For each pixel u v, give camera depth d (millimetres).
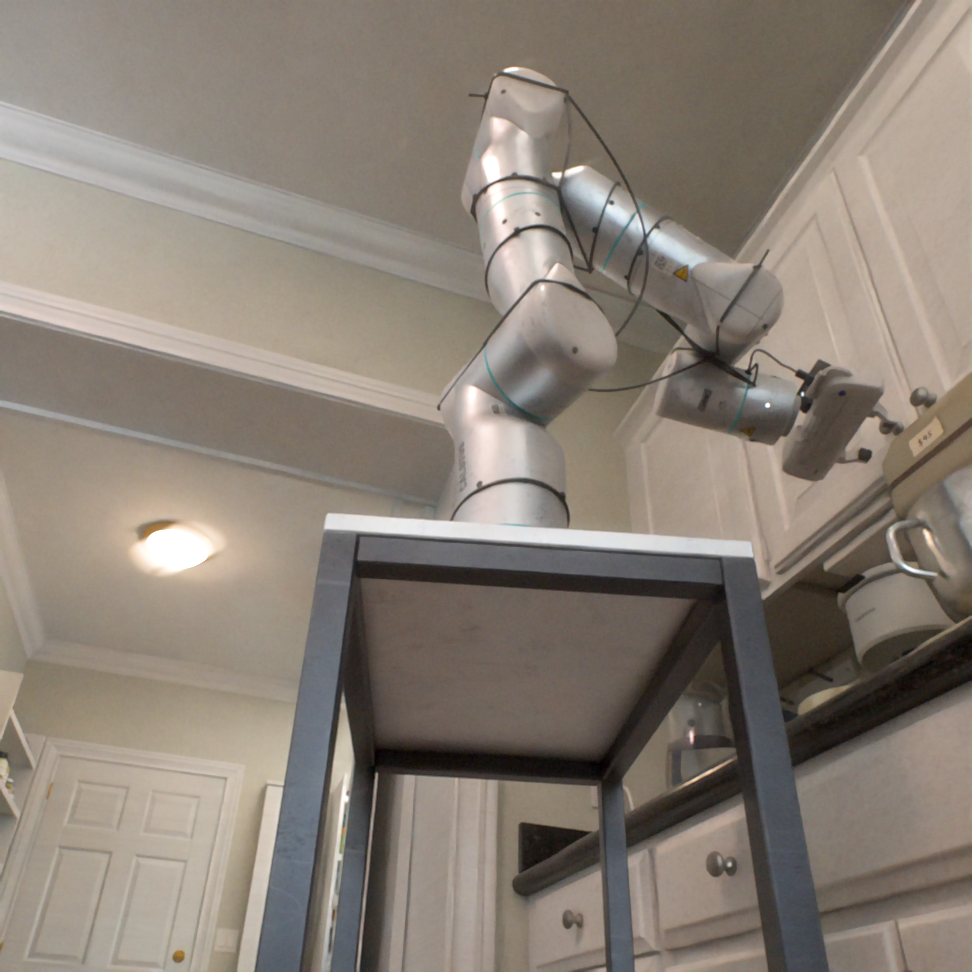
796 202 1667
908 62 1422
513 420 851
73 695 4688
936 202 1267
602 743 887
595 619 657
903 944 705
